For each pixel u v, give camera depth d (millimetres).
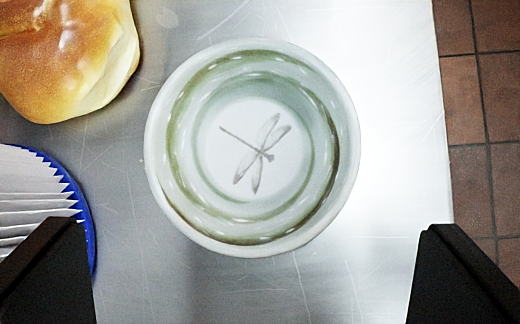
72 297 89
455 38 1007
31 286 72
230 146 214
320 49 219
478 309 69
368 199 211
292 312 213
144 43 235
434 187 206
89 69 207
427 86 210
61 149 239
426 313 91
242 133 213
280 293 215
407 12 213
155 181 203
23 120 245
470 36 1001
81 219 226
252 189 211
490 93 987
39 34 198
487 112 985
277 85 210
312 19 221
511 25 987
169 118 211
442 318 83
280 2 224
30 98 210
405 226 207
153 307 225
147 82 233
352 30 217
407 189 208
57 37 197
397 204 209
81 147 237
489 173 979
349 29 218
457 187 987
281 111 211
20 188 195
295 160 208
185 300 223
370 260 209
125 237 230
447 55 1010
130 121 233
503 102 981
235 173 212
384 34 215
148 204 229
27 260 76
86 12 200
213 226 205
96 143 236
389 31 214
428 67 210
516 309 64
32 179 205
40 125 243
